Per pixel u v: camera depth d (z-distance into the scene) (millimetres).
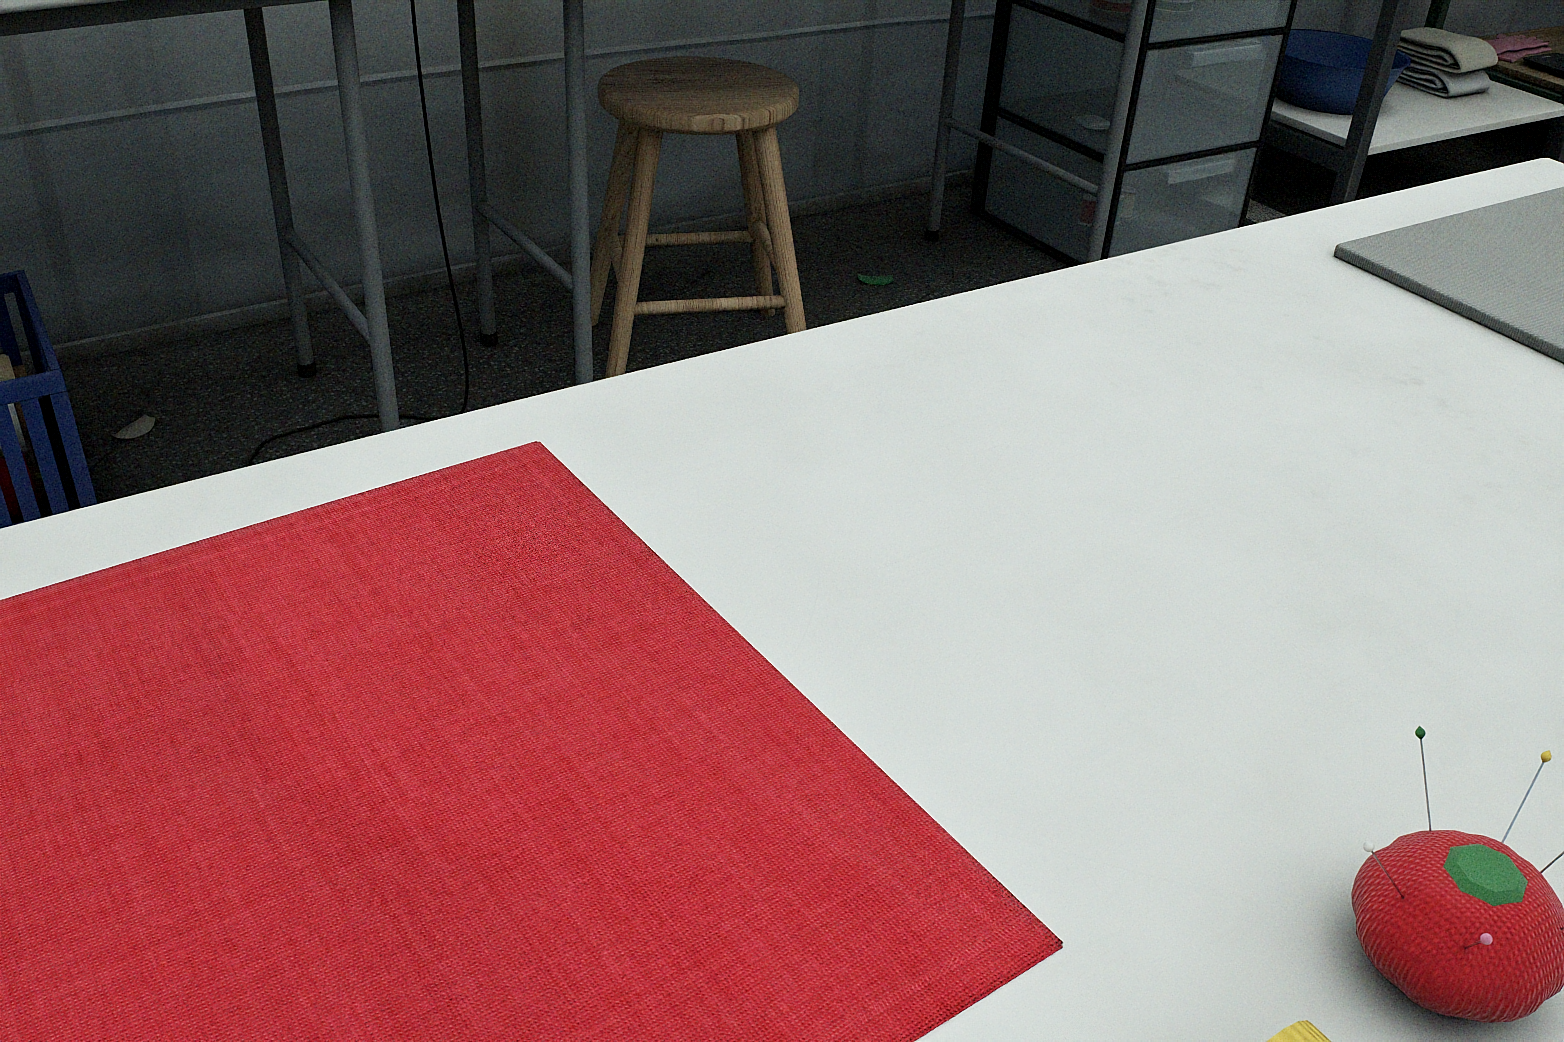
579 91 1672
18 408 1691
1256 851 387
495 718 417
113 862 361
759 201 2185
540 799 390
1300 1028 299
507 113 2309
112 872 358
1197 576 498
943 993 341
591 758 404
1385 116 2812
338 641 443
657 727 417
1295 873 380
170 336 2169
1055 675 448
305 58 2082
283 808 381
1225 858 384
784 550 499
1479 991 321
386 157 2233
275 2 1366
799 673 442
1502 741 430
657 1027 329
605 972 341
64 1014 321
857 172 2787
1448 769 419
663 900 362
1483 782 414
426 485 521
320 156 2172
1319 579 501
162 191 2062
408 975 337
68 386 2039
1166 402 609
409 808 384
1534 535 533
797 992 339
